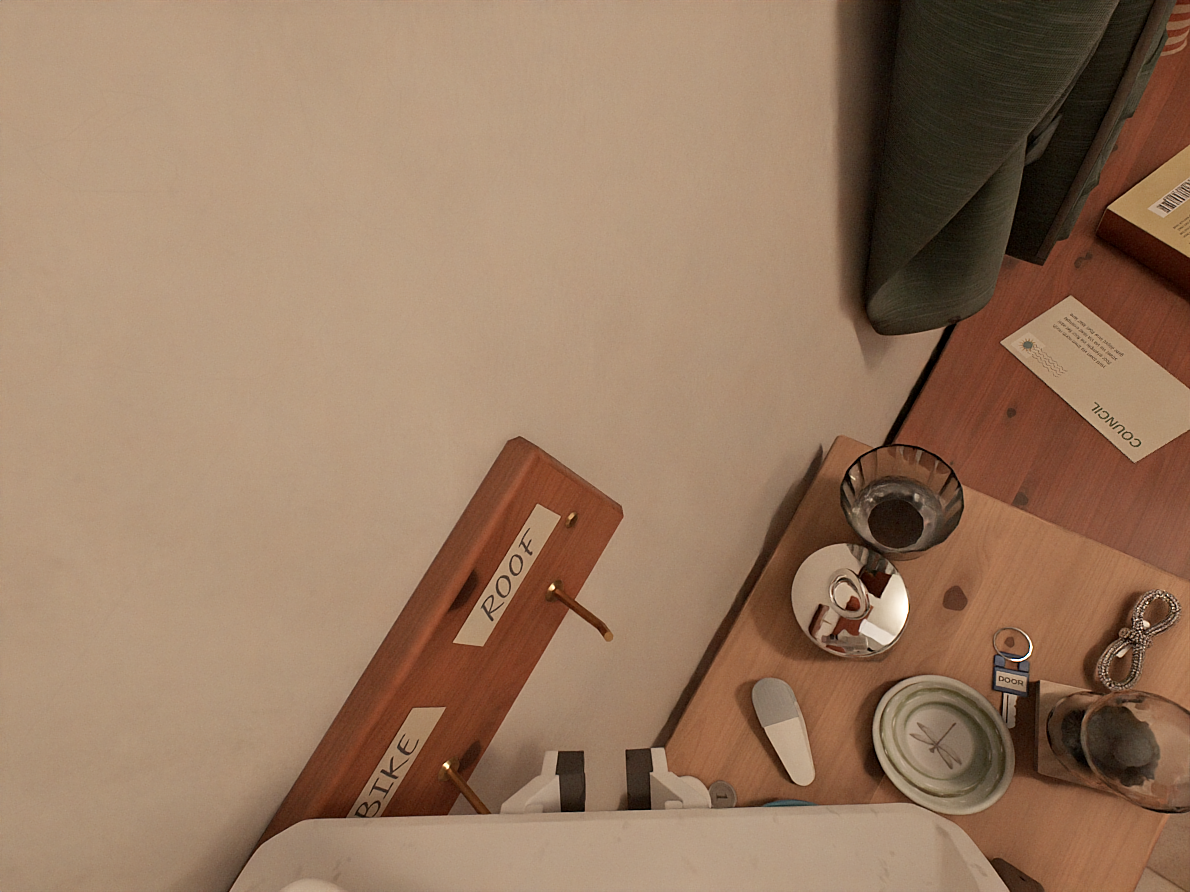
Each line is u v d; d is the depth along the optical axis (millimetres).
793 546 613
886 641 500
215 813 216
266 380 168
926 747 511
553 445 283
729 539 548
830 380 593
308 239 161
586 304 260
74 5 113
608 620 413
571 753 238
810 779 532
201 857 219
